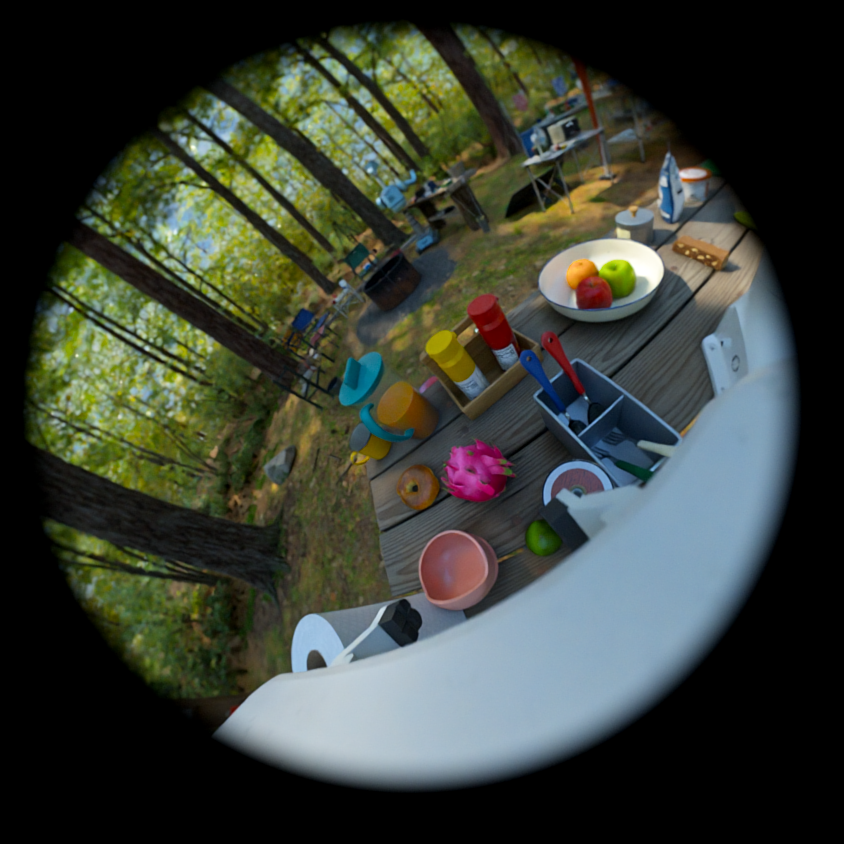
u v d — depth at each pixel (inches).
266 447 163.47
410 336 91.05
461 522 14.16
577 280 14.28
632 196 44.58
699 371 7.78
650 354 10.32
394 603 3.39
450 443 18.06
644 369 10.34
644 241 12.33
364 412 14.44
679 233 10.32
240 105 74.78
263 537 78.88
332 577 55.21
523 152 150.53
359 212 174.17
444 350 13.07
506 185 120.93
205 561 56.68
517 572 10.35
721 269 7.37
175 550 49.76
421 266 128.34
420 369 75.34
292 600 60.43
